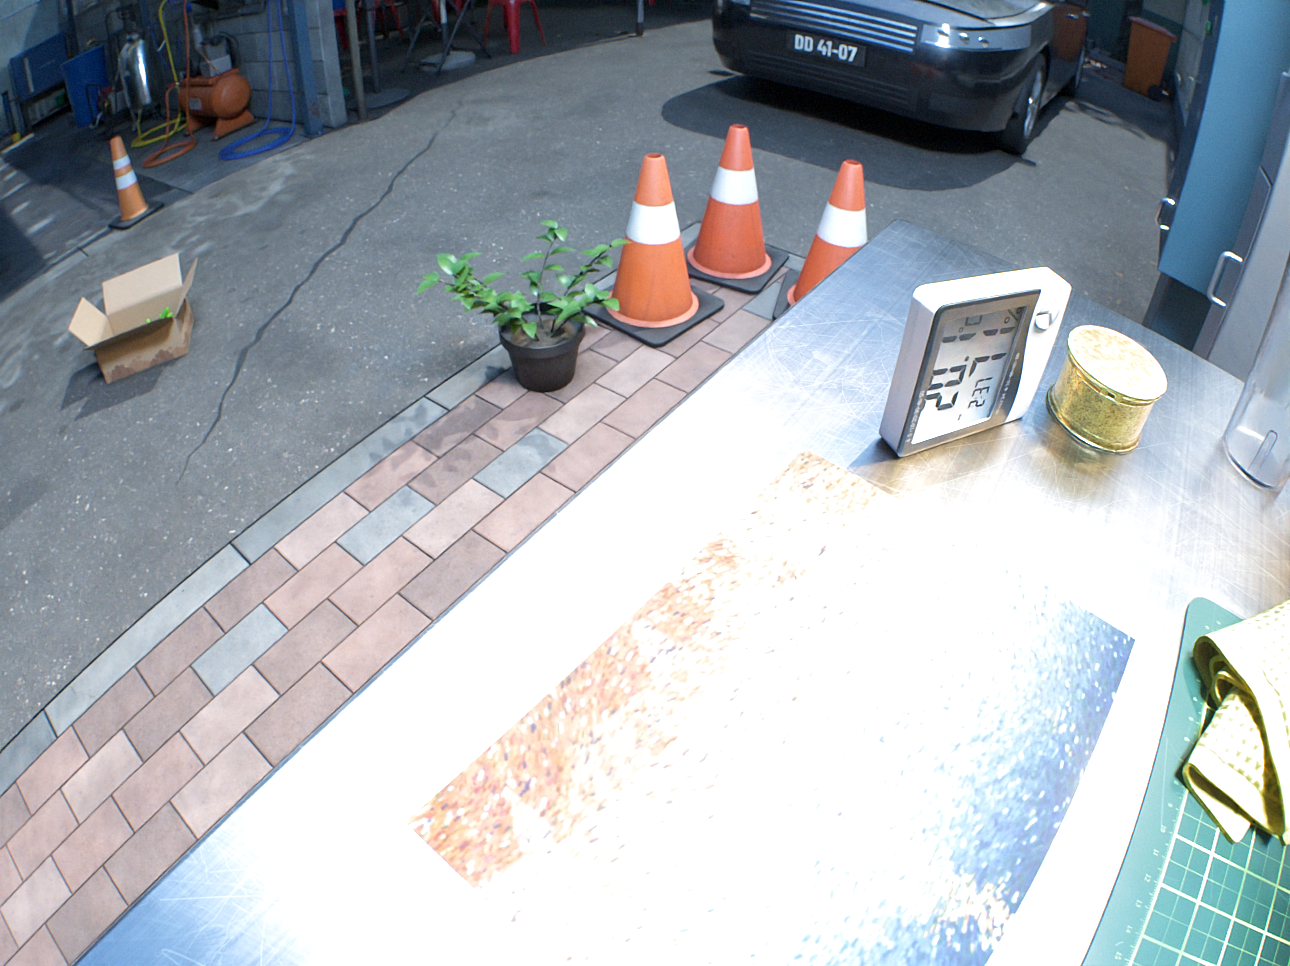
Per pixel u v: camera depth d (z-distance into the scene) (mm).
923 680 299
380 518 1549
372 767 272
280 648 1311
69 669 1220
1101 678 294
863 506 370
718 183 2089
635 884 241
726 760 276
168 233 2713
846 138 3304
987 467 396
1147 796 250
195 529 1513
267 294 2237
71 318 2252
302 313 2138
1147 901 216
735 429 413
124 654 1264
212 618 1365
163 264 2033
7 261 2828
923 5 2706
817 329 485
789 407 428
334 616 1370
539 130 3274
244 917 220
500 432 1742
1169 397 454
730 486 383
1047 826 247
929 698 293
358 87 3452
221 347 2027
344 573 1444
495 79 4066
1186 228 1094
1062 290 358
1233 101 870
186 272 2413
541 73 4132
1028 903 228
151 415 1805
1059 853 241
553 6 6333
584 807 262
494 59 4509
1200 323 1241
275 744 1168
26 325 2264
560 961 219
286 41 3326
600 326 2054
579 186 2755
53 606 1329
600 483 383
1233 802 237
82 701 1172
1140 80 5913
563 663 310
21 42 5263
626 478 386
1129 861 231
